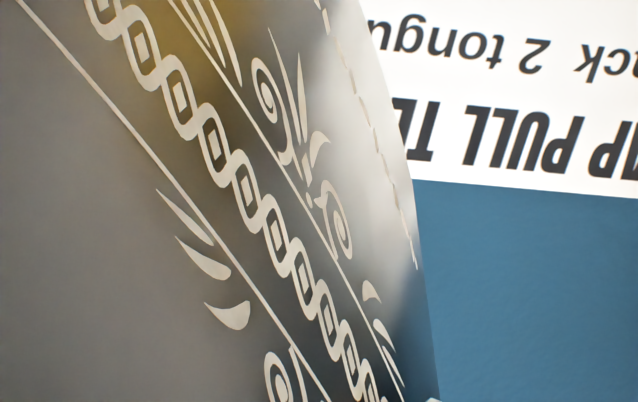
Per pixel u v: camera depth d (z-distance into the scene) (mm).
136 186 81
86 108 80
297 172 106
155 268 80
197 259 85
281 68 111
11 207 70
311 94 116
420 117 254
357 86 134
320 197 110
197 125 92
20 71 75
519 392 302
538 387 302
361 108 133
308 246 103
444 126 256
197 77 94
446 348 291
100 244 76
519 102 255
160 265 80
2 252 68
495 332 290
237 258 90
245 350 87
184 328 80
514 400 303
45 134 75
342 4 138
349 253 113
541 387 302
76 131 78
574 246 278
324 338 100
